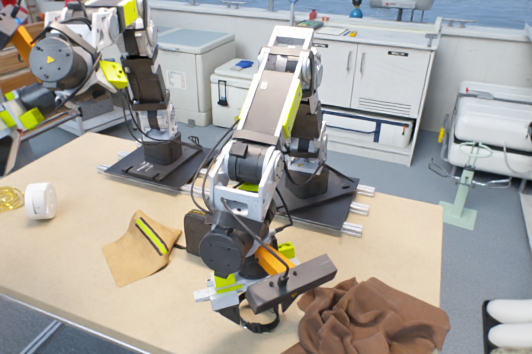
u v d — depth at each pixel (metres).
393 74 2.530
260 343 0.675
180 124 3.318
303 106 0.780
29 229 0.923
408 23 2.774
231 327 0.701
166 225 0.941
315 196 0.987
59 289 0.770
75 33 0.582
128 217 0.966
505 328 1.531
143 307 0.736
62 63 0.554
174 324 0.705
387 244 0.893
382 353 0.621
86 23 0.595
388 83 2.566
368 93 2.644
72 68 0.556
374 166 2.760
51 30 0.574
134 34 0.847
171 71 3.150
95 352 1.520
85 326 0.728
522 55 2.800
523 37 2.727
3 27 0.551
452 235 2.137
